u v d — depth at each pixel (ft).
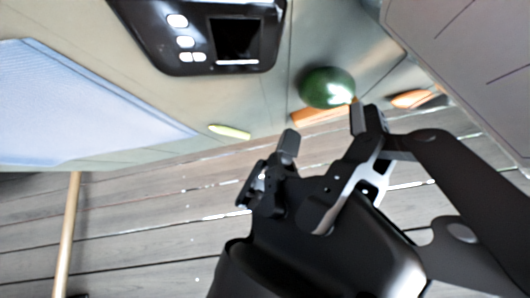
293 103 0.742
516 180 1.097
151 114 0.561
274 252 0.217
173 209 1.488
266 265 0.177
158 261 1.358
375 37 0.416
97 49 0.305
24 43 0.263
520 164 0.174
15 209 1.846
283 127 1.143
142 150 1.027
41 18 0.240
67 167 1.086
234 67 0.333
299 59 0.445
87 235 1.564
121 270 1.390
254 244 0.247
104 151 0.858
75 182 1.629
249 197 0.390
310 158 1.410
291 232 0.222
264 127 1.040
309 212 0.193
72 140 0.659
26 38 0.264
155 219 1.488
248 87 0.535
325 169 1.355
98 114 0.507
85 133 0.620
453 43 0.171
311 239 0.194
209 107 0.623
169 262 1.348
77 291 1.400
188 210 1.458
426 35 0.195
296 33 0.356
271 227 0.256
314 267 0.172
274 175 0.317
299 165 1.407
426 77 0.738
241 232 1.312
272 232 0.248
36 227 1.707
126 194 1.636
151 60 0.286
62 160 0.865
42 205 1.792
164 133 0.776
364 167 0.199
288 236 0.222
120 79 0.396
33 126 0.504
